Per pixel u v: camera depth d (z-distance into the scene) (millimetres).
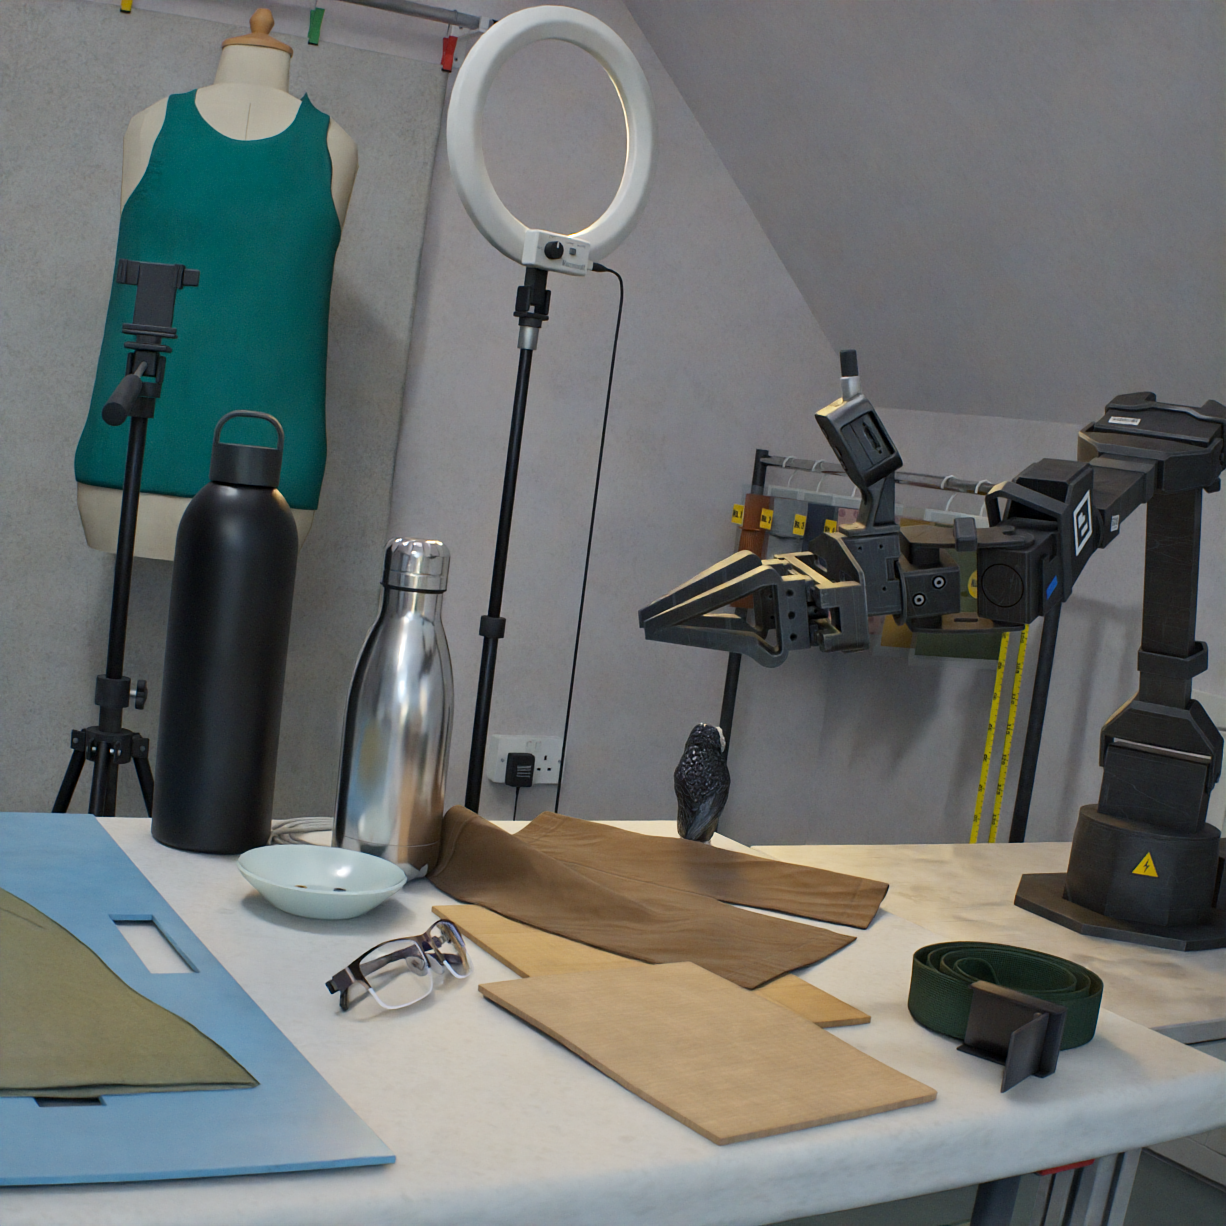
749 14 2760
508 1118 741
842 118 2790
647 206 3109
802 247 3187
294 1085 725
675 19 2930
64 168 2470
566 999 894
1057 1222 1087
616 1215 693
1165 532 1259
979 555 947
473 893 1091
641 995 917
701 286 3197
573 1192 682
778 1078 822
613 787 3281
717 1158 727
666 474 3226
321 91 2662
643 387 3169
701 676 3344
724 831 3436
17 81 2402
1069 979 968
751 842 3476
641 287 3131
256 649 1102
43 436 2529
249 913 994
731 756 3413
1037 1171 886
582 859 1229
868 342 3259
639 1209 699
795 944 1077
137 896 969
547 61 2953
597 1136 733
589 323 3088
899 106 2650
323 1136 675
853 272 3118
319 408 2346
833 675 3497
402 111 2743
